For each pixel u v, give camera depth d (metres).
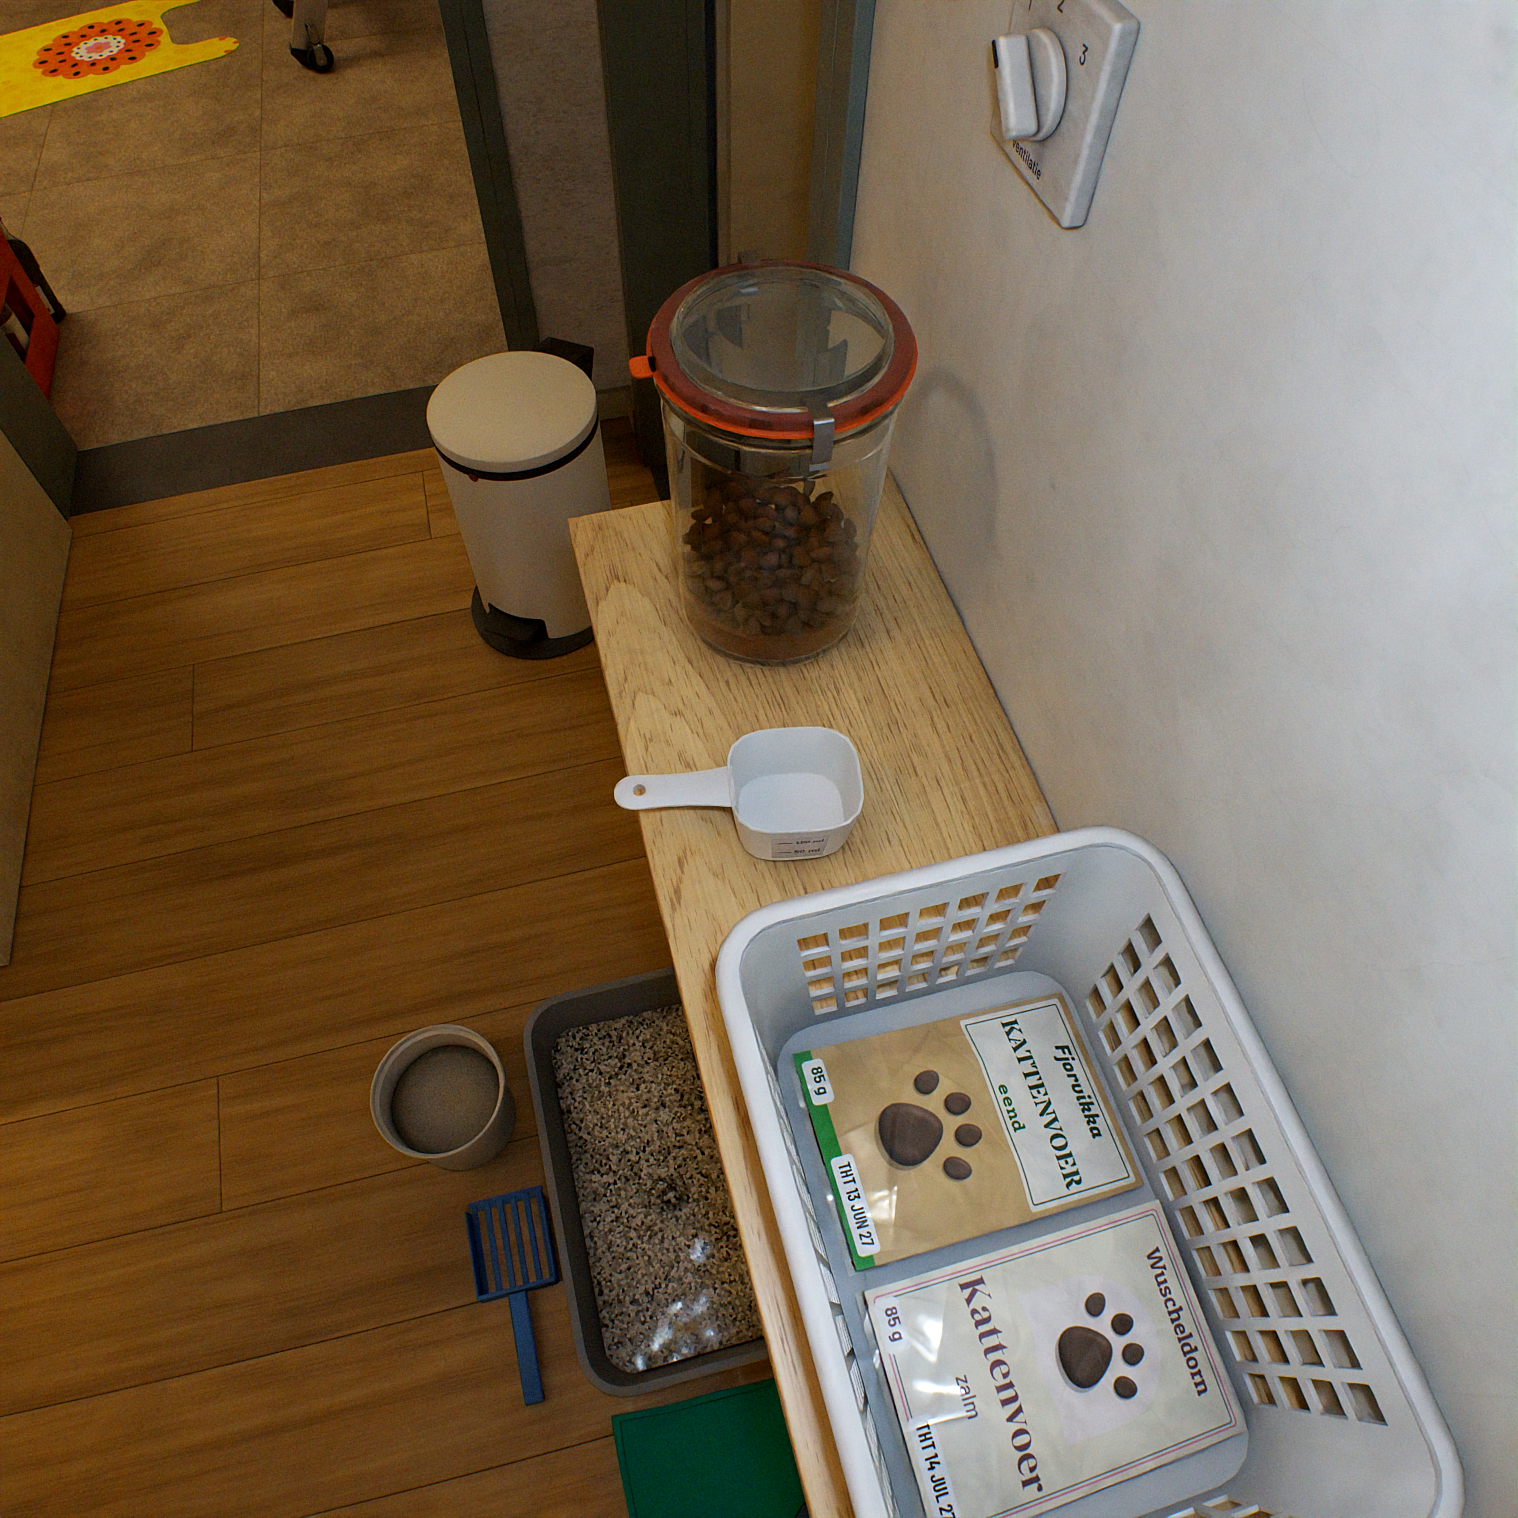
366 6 3.216
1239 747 0.396
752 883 0.550
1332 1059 0.378
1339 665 0.333
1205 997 0.416
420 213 2.587
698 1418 1.260
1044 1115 0.473
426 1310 1.322
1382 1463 0.346
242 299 2.401
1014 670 0.588
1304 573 0.340
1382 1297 0.349
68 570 1.961
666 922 0.538
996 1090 0.474
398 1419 1.256
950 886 0.437
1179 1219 0.451
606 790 1.726
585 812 1.704
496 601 1.812
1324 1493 0.362
